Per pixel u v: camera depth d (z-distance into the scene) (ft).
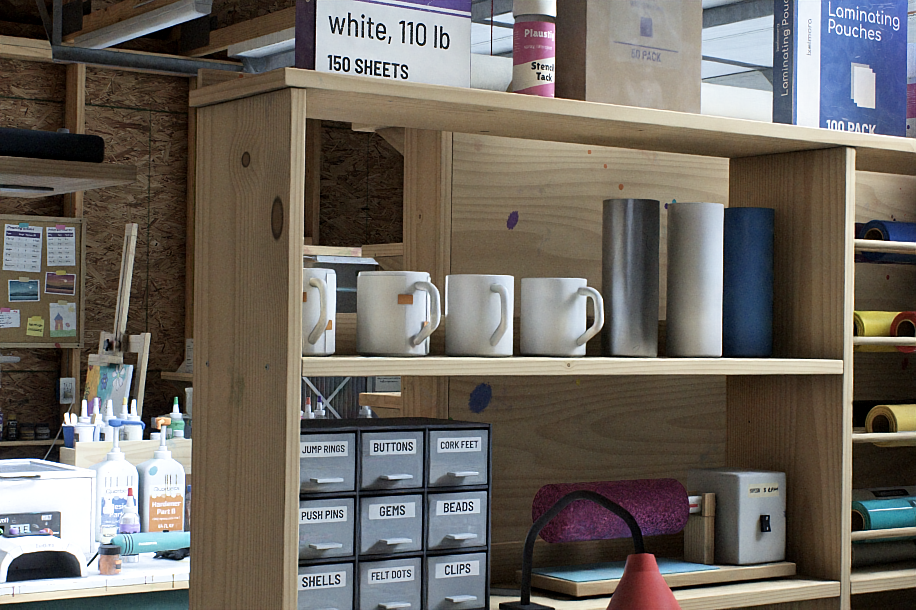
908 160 7.808
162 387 25.912
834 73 7.817
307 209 27.058
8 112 24.544
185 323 26.096
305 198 27.119
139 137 25.711
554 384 7.545
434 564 6.609
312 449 5.886
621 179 7.772
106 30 23.144
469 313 6.470
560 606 6.453
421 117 6.481
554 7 6.758
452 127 6.789
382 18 6.403
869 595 8.713
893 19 8.046
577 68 6.882
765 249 7.345
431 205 7.248
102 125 25.370
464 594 6.436
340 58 6.288
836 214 7.276
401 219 28.411
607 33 6.923
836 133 7.187
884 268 8.788
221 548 6.045
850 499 7.247
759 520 7.201
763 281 7.338
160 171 25.906
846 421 7.235
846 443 7.234
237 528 5.946
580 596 6.640
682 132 6.841
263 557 5.783
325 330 6.076
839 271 7.255
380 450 6.045
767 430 7.589
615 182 7.751
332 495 5.935
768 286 7.357
